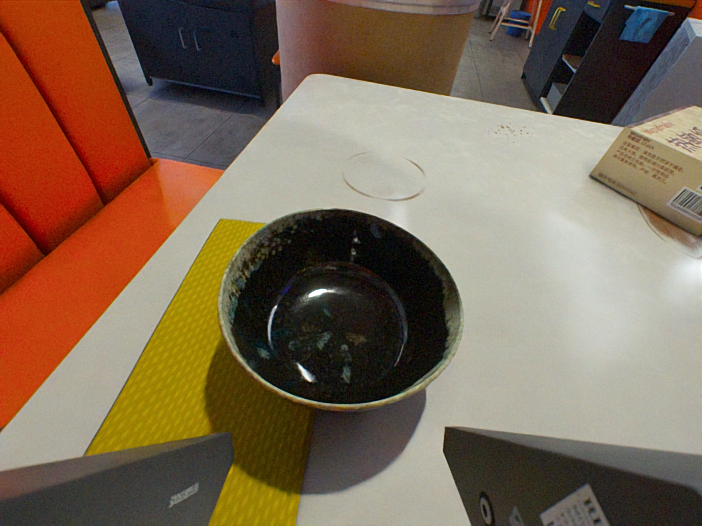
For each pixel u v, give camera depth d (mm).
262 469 216
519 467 68
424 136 575
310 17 750
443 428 248
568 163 563
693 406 281
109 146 791
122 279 650
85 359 254
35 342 547
